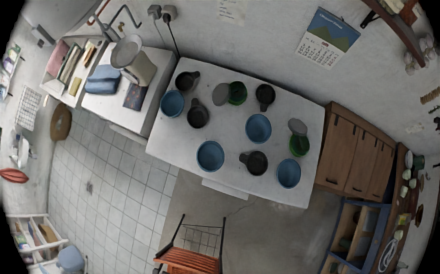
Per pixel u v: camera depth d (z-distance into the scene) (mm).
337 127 893
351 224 1426
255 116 823
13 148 725
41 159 1390
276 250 1493
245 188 808
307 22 534
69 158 1662
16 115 695
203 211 1582
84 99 906
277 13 561
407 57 280
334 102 905
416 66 261
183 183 1634
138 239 1506
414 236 518
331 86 810
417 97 408
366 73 576
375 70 522
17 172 828
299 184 808
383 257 632
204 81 913
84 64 919
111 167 1654
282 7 523
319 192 1603
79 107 937
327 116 936
